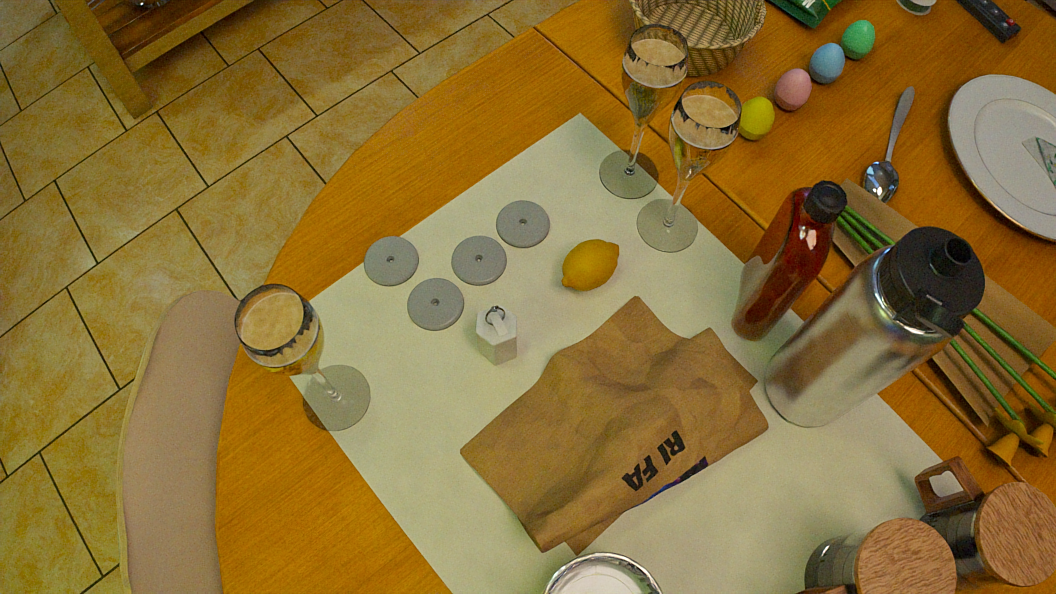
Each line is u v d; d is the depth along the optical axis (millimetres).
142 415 645
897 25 930
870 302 486
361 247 761
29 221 1619
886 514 646
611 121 839
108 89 1802
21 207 1637
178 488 675
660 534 639
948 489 655
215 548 707
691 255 763
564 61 879
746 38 800
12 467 1357
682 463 624
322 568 620
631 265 756
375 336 717
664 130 835
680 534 639
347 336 717
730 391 658
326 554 626
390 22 1900
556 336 721
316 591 611
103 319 1510
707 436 637
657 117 843
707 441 637
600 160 814
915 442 676
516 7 1930
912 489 656
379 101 1778
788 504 651
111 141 1726
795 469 665
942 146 838
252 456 662
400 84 1803
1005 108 859
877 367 516
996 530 520
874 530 523
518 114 841
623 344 716
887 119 853
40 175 1679
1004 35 916
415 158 811
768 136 835
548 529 568
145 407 650
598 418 640
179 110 1766
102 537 1306
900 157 828
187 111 1764
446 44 1865
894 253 465
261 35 1880
